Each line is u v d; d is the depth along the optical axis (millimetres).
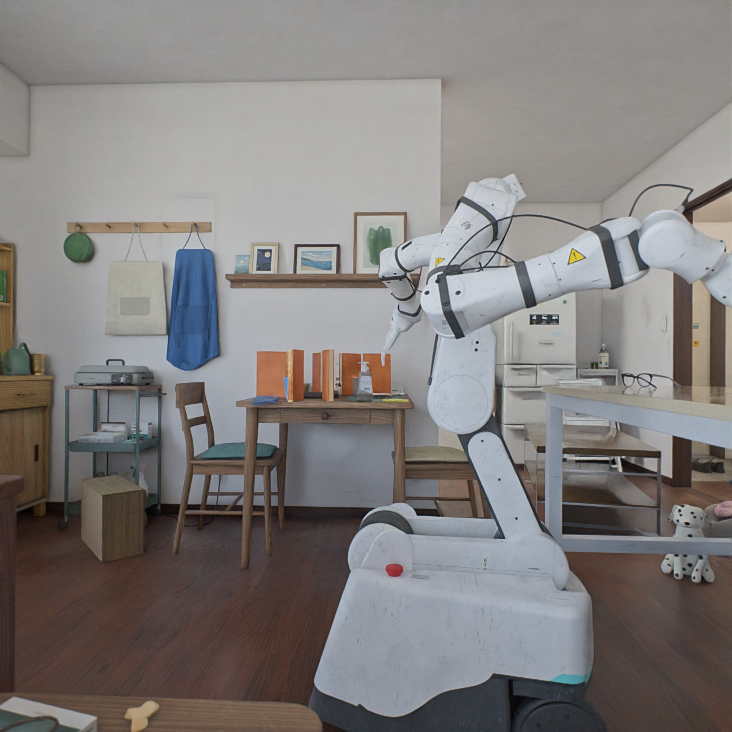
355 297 2938
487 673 1041
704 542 1887
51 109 3017
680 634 1661
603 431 3415
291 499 2951
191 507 2966
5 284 2930
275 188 2959
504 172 4310
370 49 2660
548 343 4399
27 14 2413
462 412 1214
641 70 2830
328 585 2017
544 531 1233
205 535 2606
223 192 2972
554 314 4396
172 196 2985
